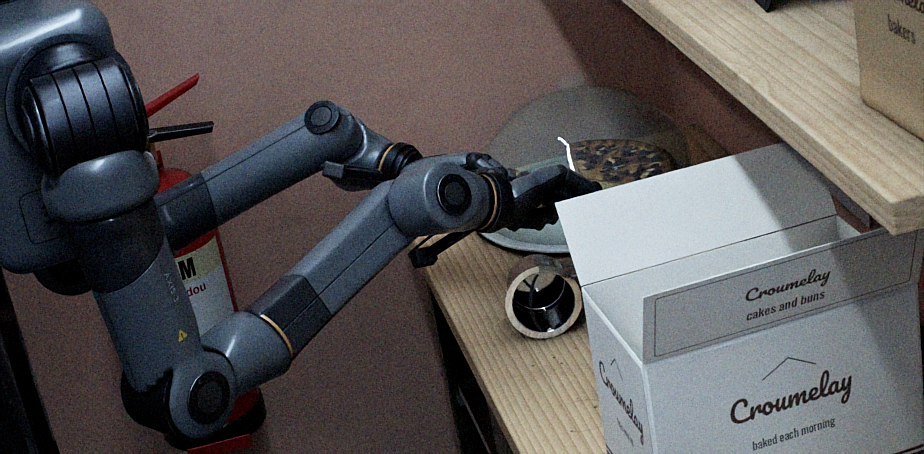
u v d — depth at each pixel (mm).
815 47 1446
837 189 1968
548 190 1931
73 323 2463
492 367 1928
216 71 2380
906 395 1554
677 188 1641
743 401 1504
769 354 1494
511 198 1877
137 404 1659
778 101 1351
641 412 1503
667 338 1447
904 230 1172
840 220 1651
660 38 2530
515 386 1882
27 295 2429
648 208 1632
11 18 1620
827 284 1470
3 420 1753
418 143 2496
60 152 1505
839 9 1523
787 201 1653
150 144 2281
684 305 1426
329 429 2631
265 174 2015
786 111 1330
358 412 2633
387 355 2609
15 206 1634
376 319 2582
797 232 1651
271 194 2037
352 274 1819
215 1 2343
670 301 1417
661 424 1488
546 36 2484
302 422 2615
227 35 2365
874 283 1491
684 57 2459
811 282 1461
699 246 1631
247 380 1708
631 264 1617
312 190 2481
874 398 1545
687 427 1497
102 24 1624
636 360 1474
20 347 4226
